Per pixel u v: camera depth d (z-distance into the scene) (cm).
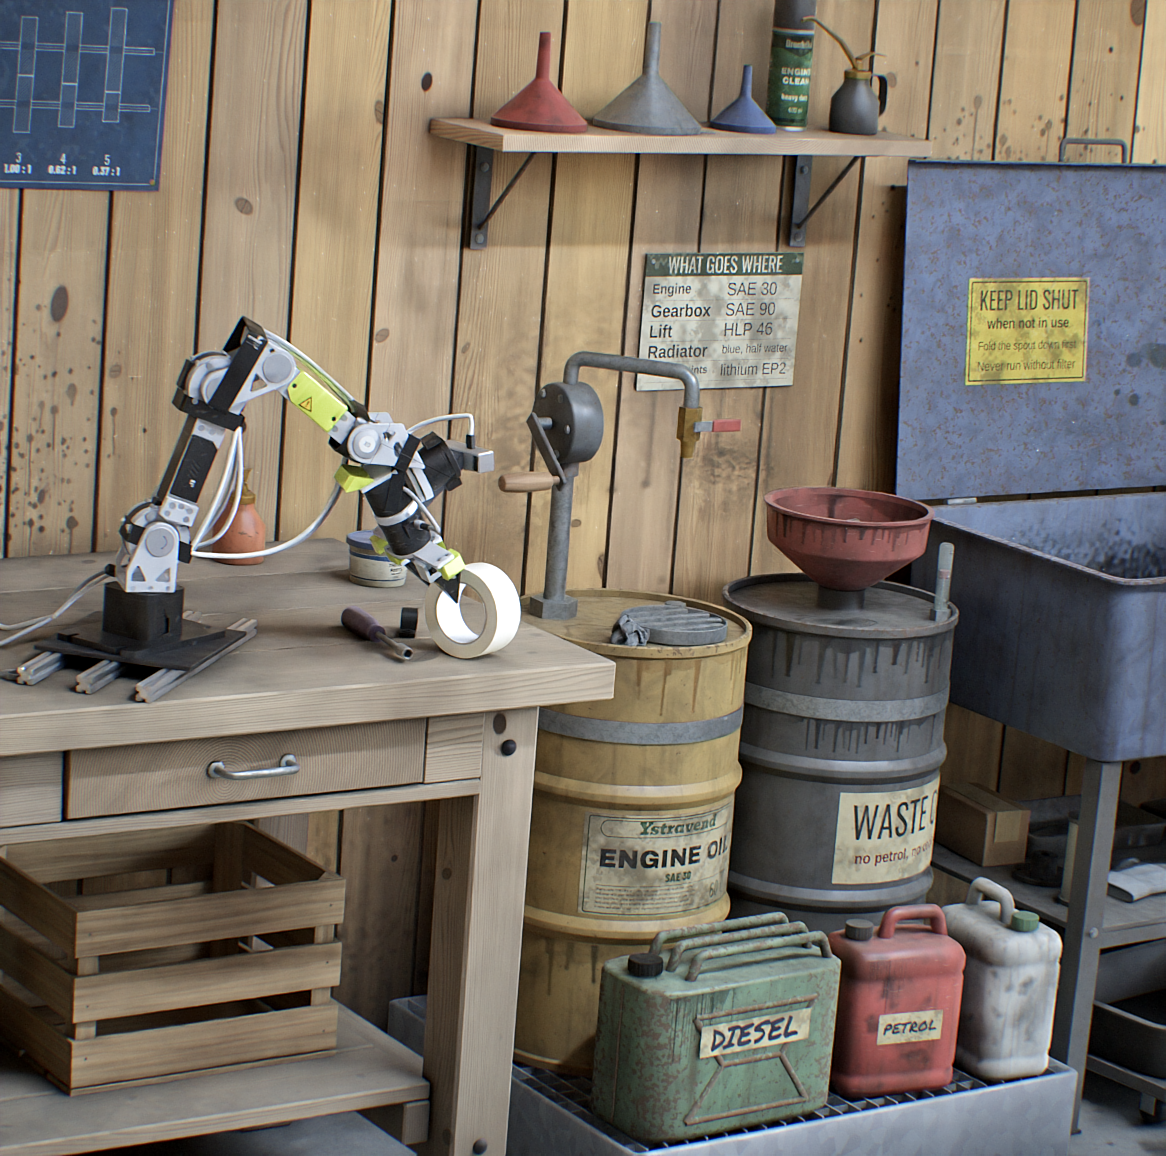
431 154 500.8
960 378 553.9
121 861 471.7
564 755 489.9
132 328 480.1
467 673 434.2
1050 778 598.4
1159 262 574.9
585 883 492.4
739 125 513.3
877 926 504.0
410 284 503.8
